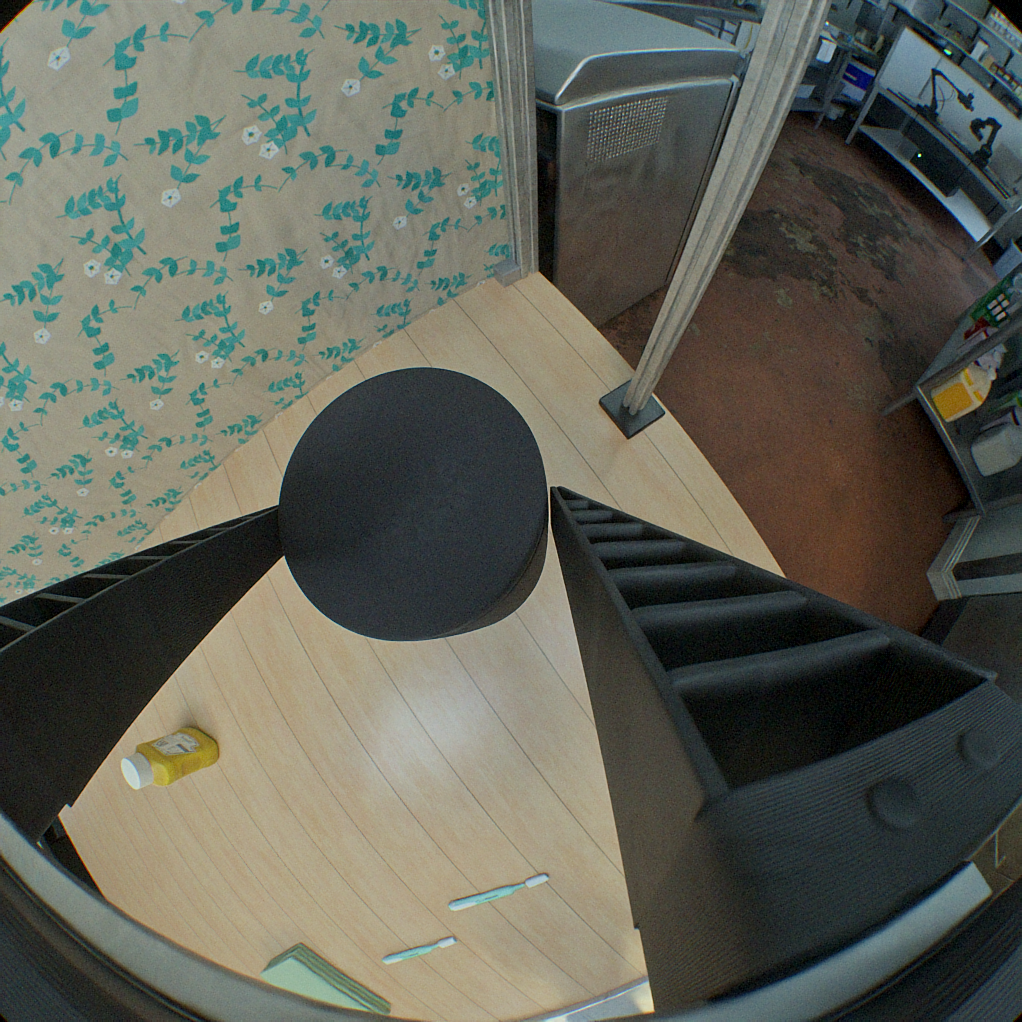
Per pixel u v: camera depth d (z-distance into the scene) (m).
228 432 0.465
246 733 0.435
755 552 0.439
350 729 0.431
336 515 0.117
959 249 1.402
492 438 0.119
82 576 0.061
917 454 1.178
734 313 1.325
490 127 0.295
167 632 0.069
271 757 0.428
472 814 0.405
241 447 0.507
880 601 1.098
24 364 0.174
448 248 0.433
